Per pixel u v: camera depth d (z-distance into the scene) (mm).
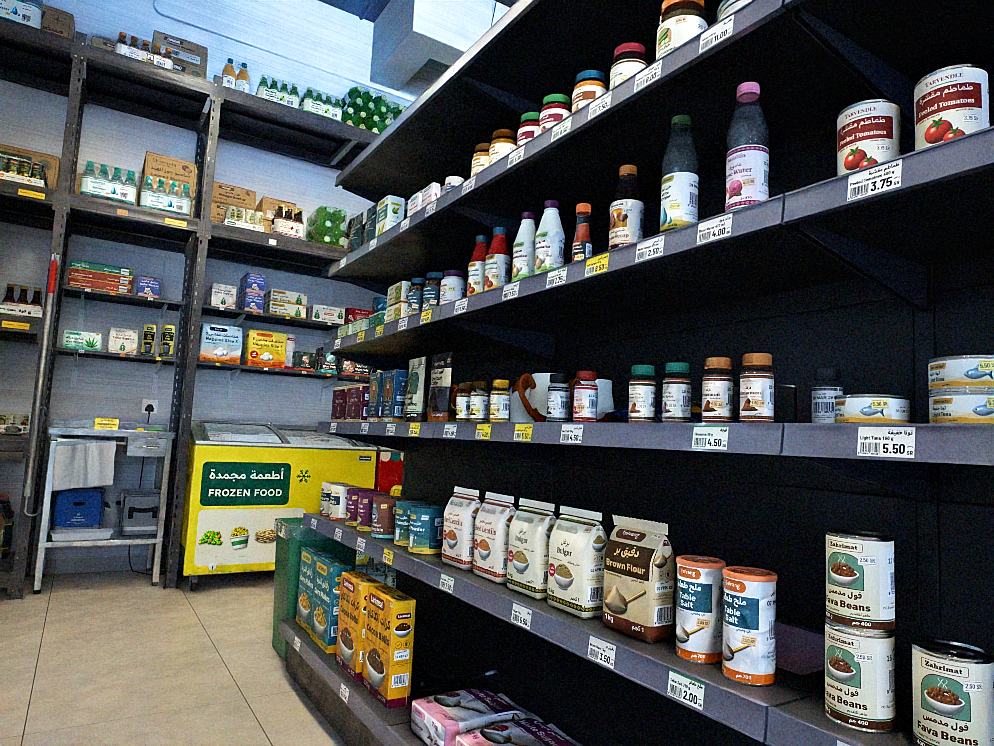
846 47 974
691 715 1383
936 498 1027
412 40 4469
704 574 963
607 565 1120
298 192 4667
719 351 1409
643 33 1576
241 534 3635
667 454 1507
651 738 1469
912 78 1075
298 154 4628
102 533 3496
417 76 5241
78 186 3690
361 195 2678
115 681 2248
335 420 2485
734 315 1385
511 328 1830
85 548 3859
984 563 966
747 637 878
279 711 2071
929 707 689
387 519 1962
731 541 1340
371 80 4998
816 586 1179
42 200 3347
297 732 1932
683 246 1018
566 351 1863
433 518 1743
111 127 4058
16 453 3709
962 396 714
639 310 1521
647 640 1034
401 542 1844
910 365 1079
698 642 955
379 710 1664
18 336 3701
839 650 767
